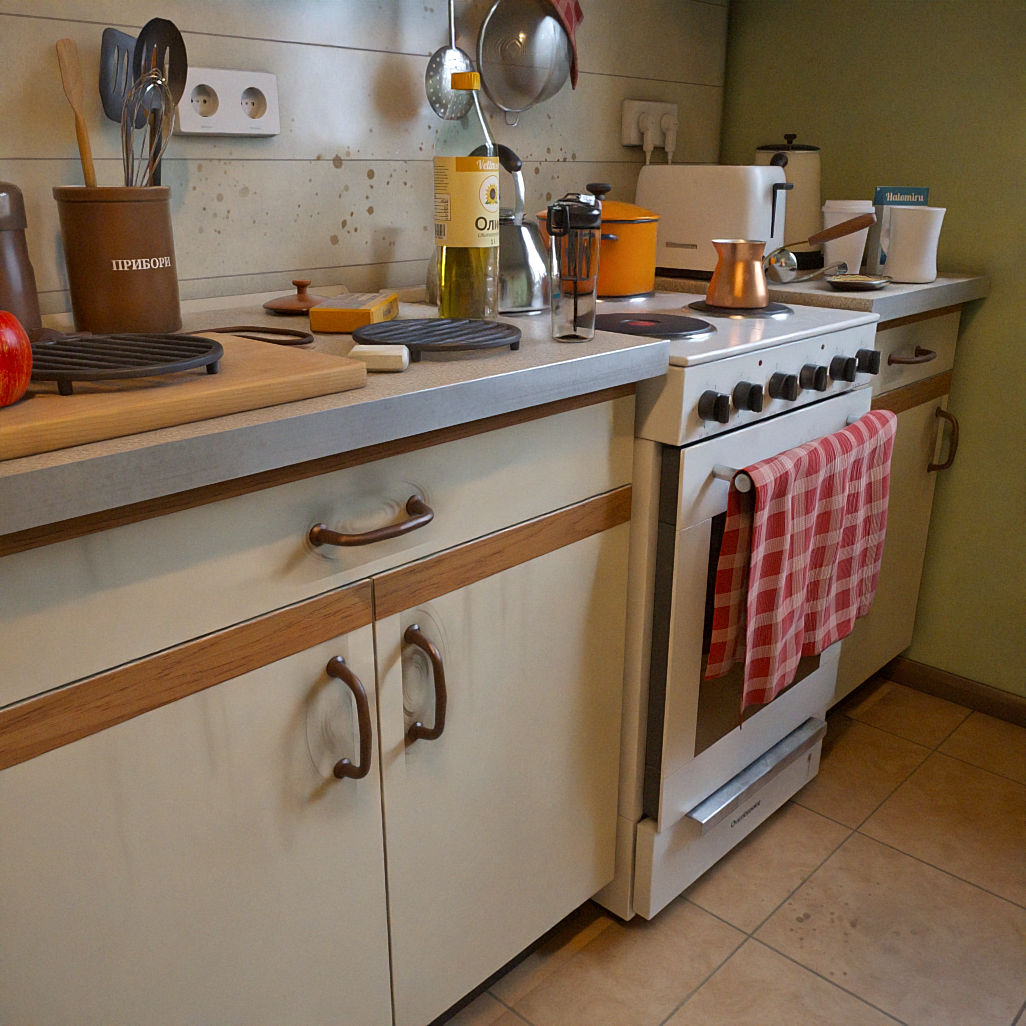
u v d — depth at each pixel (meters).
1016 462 1.866
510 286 1.378
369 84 1.445
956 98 1.785
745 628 1.314
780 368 1.284
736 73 2.063
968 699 2.029
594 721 1.261
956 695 2.045
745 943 1.417
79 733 0.746
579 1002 1.316
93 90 1.170
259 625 0.844
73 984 0.794
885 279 1.625
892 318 1.533
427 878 1.090
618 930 1.440
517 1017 1.292
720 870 1.564
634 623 1.268
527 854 1.222
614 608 1.234
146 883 0.822
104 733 0.762
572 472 1.109
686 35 1.946
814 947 1.410
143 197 1.076
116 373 0.741
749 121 2.069
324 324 1.142
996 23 1.712
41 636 0.708
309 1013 1.003
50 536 0.695
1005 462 1.880
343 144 1.437
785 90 2.000
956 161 1.811
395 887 1.055
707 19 1.982
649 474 1.193
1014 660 1.959
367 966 1.051
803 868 1.569
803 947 1.410
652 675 1.288
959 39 1.758
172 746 0.810
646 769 1.337
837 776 1.806
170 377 0.805
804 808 1.716
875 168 1.915
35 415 0.683
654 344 1.094
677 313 1.445
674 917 1.466
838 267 1.752
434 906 1.111
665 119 1.913
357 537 0.853
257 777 0.882
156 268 1.110
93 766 0.762
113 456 0.672
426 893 1.095
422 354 1.027
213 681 0.823
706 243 1.669
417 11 1.476
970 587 1.985
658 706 1.294
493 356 1.018
